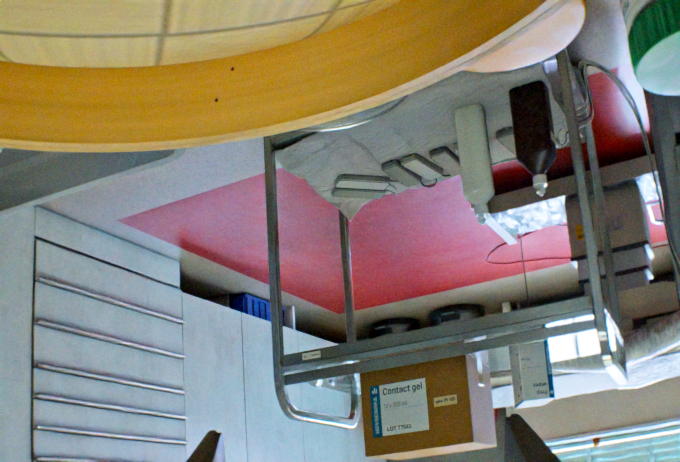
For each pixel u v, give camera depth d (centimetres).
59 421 283.9
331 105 24.0
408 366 199.9
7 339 269.2
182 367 356.1
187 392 356.2
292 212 325.6
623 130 279.1
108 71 25.1
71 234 307.5
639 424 444.4
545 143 188.0
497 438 503.2
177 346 355.5
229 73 25.2
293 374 198.7
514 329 176.4
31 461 270.5
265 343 423.0
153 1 17.3
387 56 23.4
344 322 508.5
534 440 13.9
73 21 17.8
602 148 292.4
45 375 281.7
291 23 20.9
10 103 23.7
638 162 292.4
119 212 308.4
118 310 324.2
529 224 331.0
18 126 23.7
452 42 22.0
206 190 296.9
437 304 487.1
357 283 429.2
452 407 193.1
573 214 305.6
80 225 313.0
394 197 320.3
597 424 456.9
